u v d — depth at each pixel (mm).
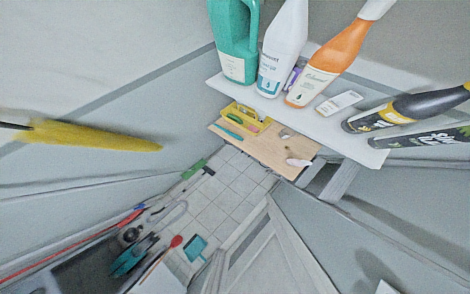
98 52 219
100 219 711
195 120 622
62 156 308
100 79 248
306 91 282
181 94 427
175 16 256
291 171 621
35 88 200
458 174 338
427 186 368
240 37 272
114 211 762
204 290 763
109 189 552
